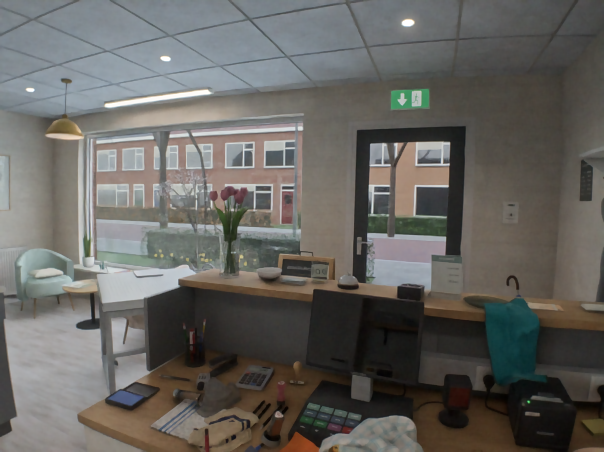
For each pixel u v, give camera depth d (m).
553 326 1.004
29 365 2.700
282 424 0.912
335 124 3.414
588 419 0.967
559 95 2.745
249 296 1.444
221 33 2.331
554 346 1.074
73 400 2.276
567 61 2.463
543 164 2.825
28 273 3.993
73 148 4.677
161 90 3.601
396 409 0.991
